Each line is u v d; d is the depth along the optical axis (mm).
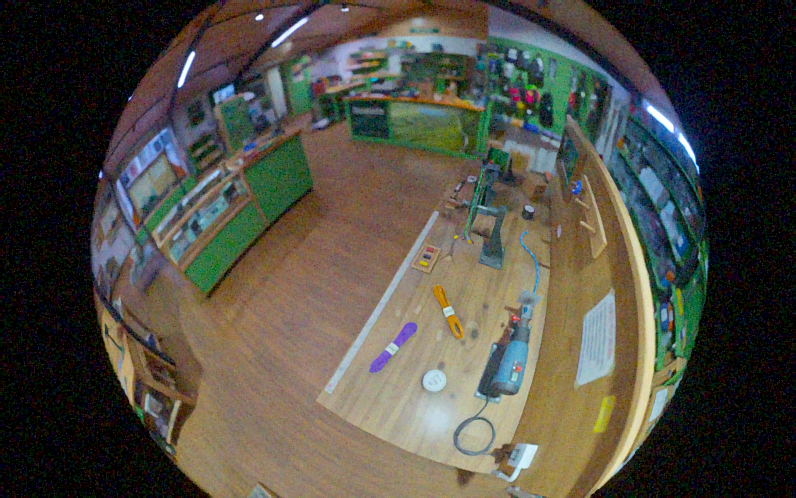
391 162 3452
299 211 2786
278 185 2468
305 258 2272
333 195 2955
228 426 1110
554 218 1116
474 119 2915
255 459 962
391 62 5780
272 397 1366
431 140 3508
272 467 949
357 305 1912
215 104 3980
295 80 5215
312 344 1684
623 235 382
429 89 2860
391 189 2963
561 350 552
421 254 1068
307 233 2510
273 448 1073
